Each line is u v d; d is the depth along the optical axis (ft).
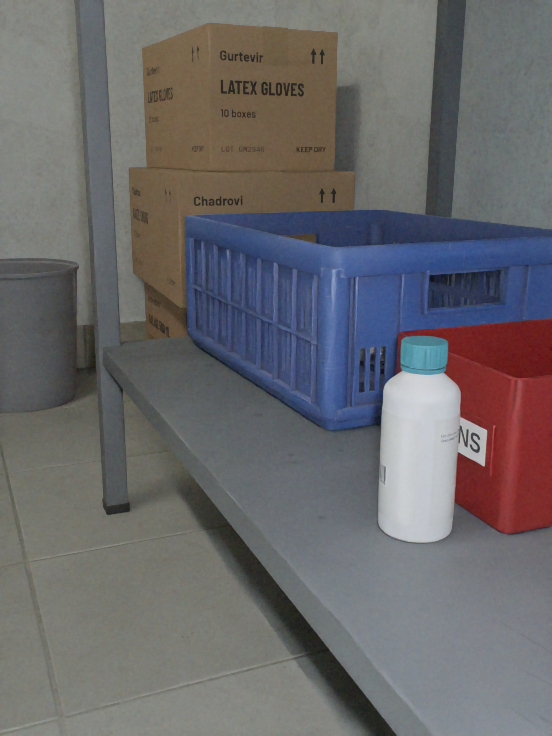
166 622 2.811
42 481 4.002
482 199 3.941
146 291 5.773
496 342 2.218
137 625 2.793
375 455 2.219
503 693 1.251
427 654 1.344
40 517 3.609
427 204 3.959
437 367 1.651
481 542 1.729
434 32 4.184
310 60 4.665
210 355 3.301
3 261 5.457
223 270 3.075
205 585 3.048
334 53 4.719
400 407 1.655
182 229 4.430
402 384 1.666
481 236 3.072
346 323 2.302
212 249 3.139
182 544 3.364
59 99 5.598
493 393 1.733
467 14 3.922
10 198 5.633
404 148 4.547
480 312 2.520
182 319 5.006
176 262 4.541
